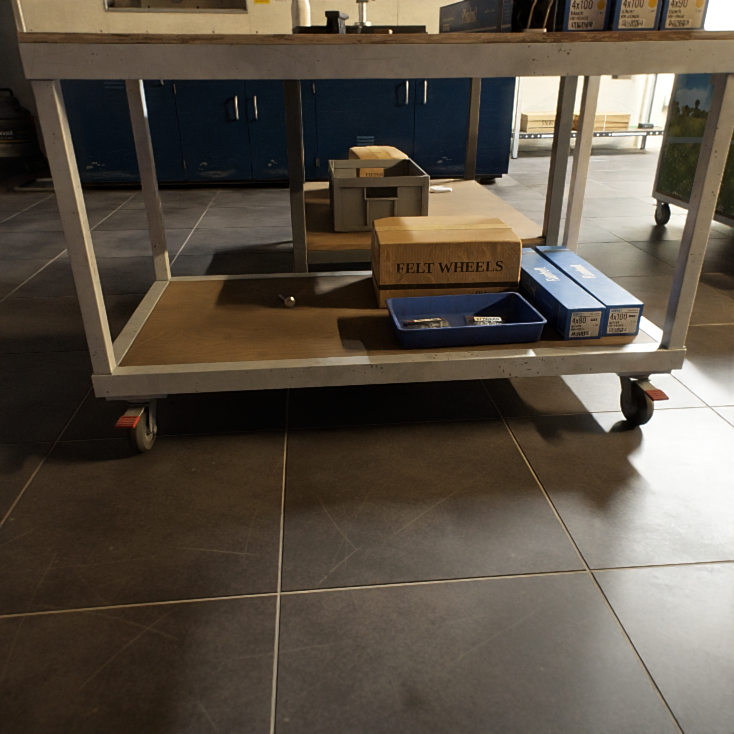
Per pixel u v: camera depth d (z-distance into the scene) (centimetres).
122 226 326.5
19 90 529.4
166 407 155.7
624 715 82.5
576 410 153.2
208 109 395.3
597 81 171.5
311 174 417.0
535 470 130.9
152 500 122.8
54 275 252.1
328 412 153.0
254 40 106.0
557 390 162.5
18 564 107.6
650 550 109.7
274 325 152.1
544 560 107.5
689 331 197.1
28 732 81.0
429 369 134.3
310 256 193.7
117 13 367.4
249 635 93.9
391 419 149.8
